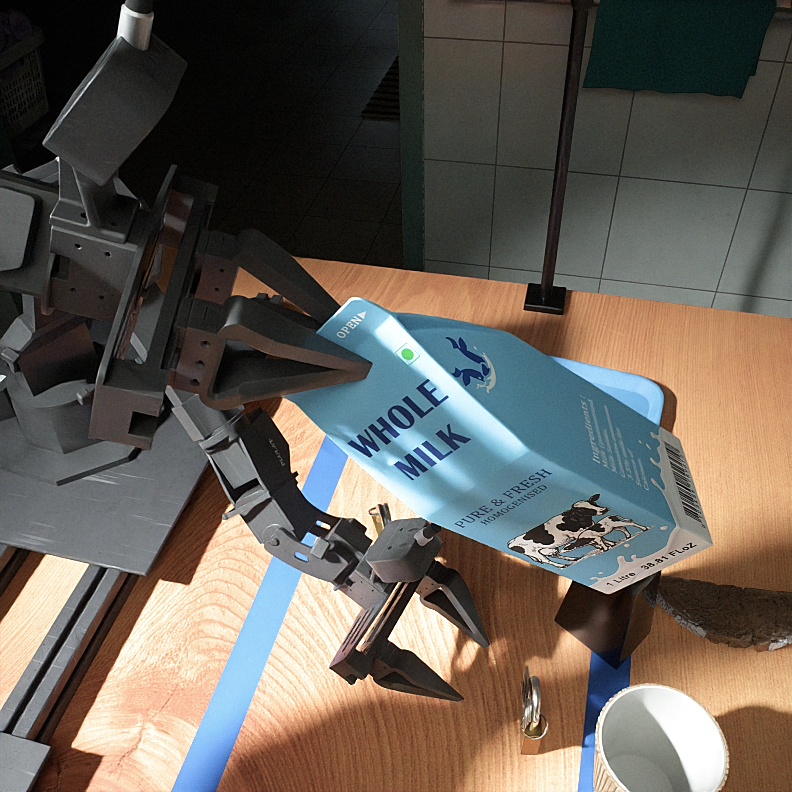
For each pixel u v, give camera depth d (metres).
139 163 3.261
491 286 1.227
